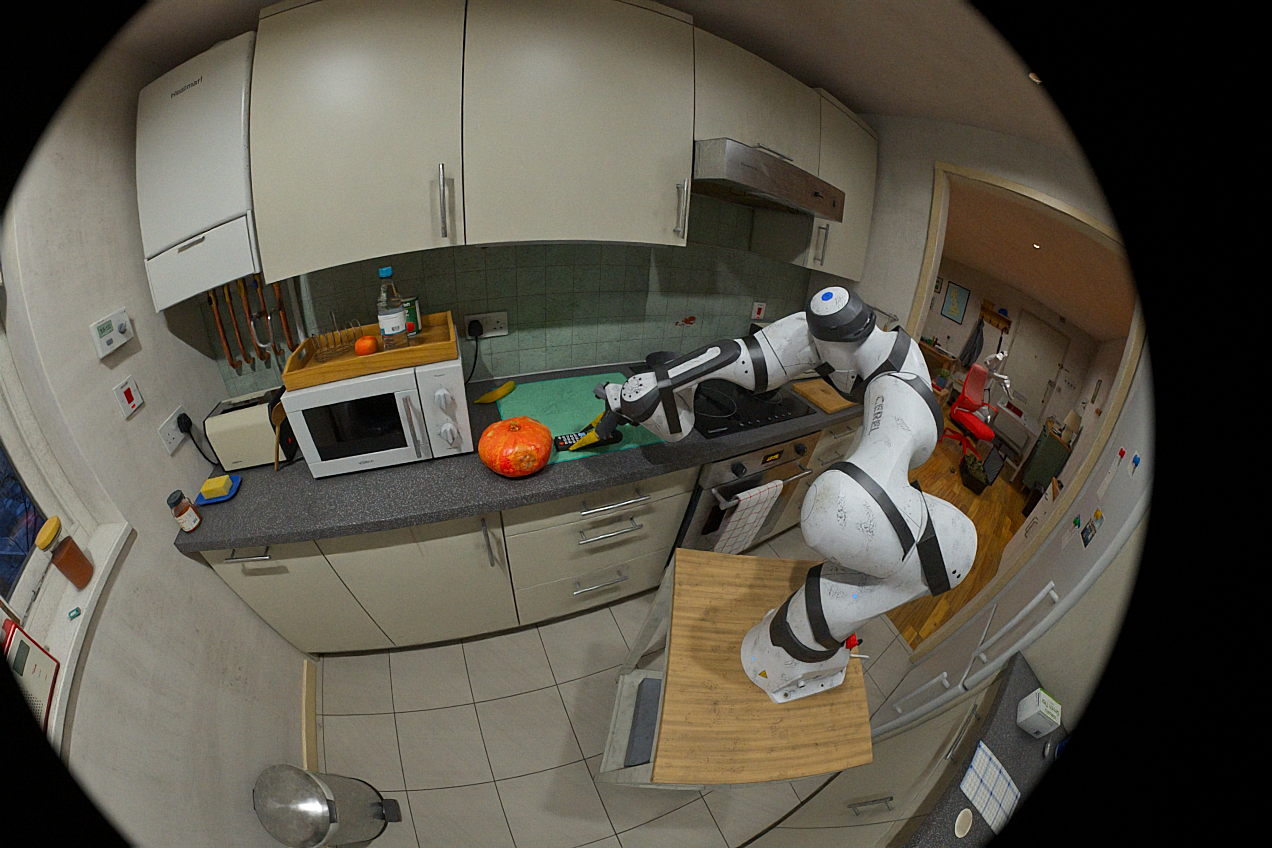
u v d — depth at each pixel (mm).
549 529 954
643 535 1121
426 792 740
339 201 565
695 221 1147
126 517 384
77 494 280
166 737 227
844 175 828
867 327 359
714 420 1056
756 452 1013
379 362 723
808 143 735
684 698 420
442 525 829
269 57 278
